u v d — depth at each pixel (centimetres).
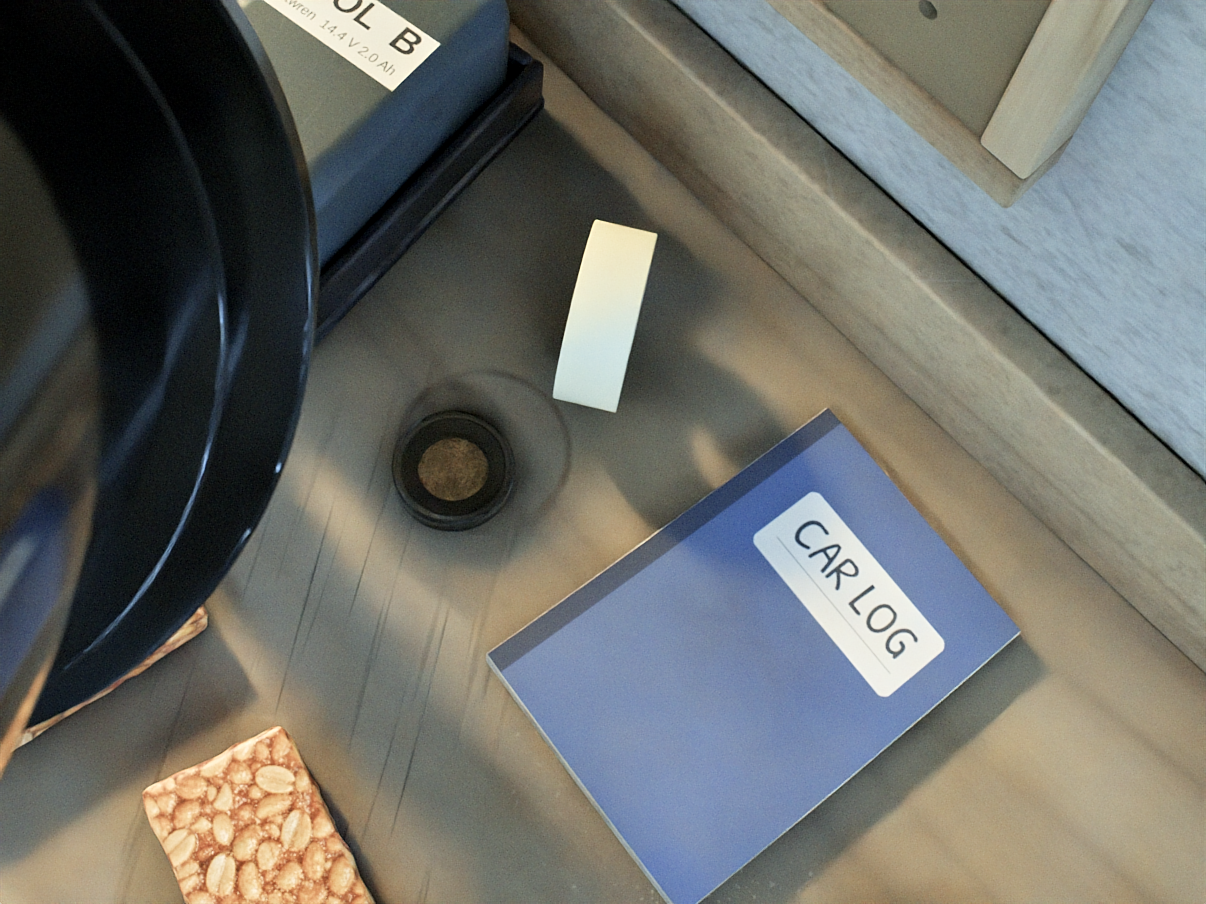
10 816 40.5
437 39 48.2
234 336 10.9
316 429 47.8
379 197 48.8
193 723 42.6
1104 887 42.5
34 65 9.4
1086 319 43.9
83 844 40.4
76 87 9.9
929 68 38.7
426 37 48.1
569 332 45.0
